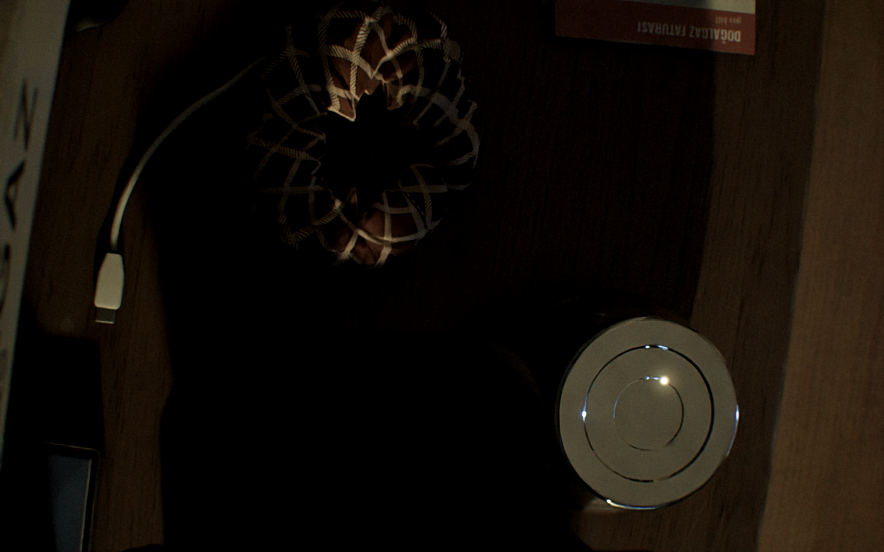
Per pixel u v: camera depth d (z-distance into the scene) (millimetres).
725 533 592
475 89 575
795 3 600
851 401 1414
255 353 152
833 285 1412
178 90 555
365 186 567
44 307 545
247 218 559
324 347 158
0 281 189
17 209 194
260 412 149
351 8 532
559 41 582
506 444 148
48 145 545
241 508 150
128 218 551
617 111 586
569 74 582
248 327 559
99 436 548
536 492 148
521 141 578
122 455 550
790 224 599
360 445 149
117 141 550
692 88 591
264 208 532
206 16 557
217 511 150
